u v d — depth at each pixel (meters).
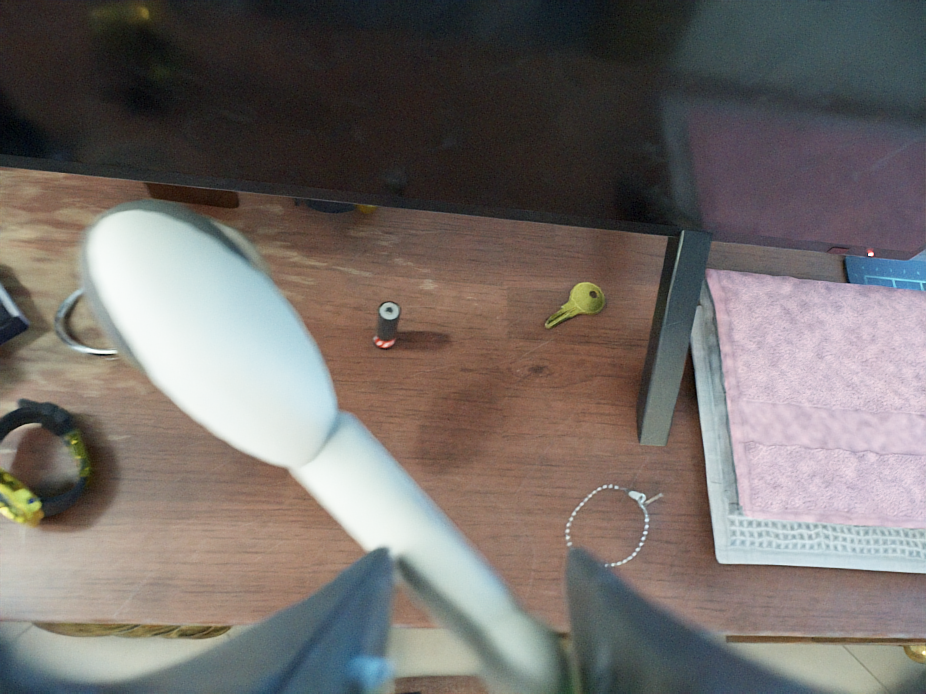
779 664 1.307
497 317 0.513
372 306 0.501
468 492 0.461
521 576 0.446
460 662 1.220
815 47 0.311
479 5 0.293
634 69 0.325
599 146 0.375
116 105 0.352
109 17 0.302
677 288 0.462
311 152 0.383
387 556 0.132
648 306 0.538
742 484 0.466
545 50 0.315
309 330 0.486
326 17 0.300
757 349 0.506
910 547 0.484
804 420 0.490
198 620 0.408
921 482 0.486
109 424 0.441
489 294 0.520
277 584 0.422
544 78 0.331
